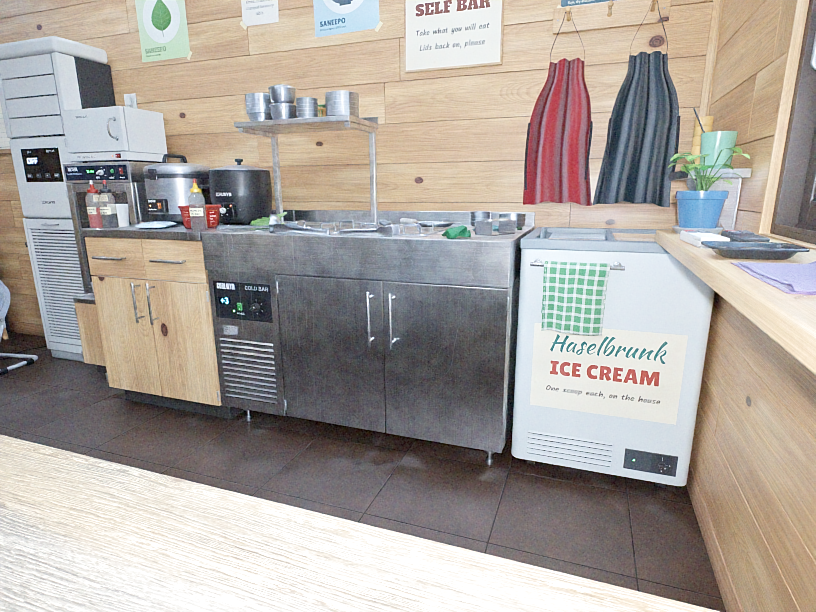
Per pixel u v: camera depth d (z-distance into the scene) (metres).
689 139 1.897
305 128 2.122
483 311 1.624
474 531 1.482
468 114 2.158
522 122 2.089
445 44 2.111
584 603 0.352
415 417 1.806
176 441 2.024
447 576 0.378
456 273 1.614
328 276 1.783
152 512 0.455
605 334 1.582
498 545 1.424
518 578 0.375
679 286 1.477
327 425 2.154
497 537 1.456
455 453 1.920
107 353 2.298
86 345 2.697
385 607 0.350
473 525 1.509
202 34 2.519
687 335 1.499
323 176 2.466
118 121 2.363
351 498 1.644
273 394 2.012
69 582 0.374
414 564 0.390
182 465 1.847
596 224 2.081
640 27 1.870
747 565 1.095
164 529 0.432
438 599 0.357
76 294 2.830
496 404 1.684
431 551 0.404
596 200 2.021
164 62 2.636
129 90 2.756
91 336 2.667
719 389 1.415
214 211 2.136
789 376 0.957
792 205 1.137
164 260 1.994
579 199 1.995
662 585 1.277
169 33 2.581
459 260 1.601
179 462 1.867
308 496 1.656
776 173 1.152
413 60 2.172
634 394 1.593
